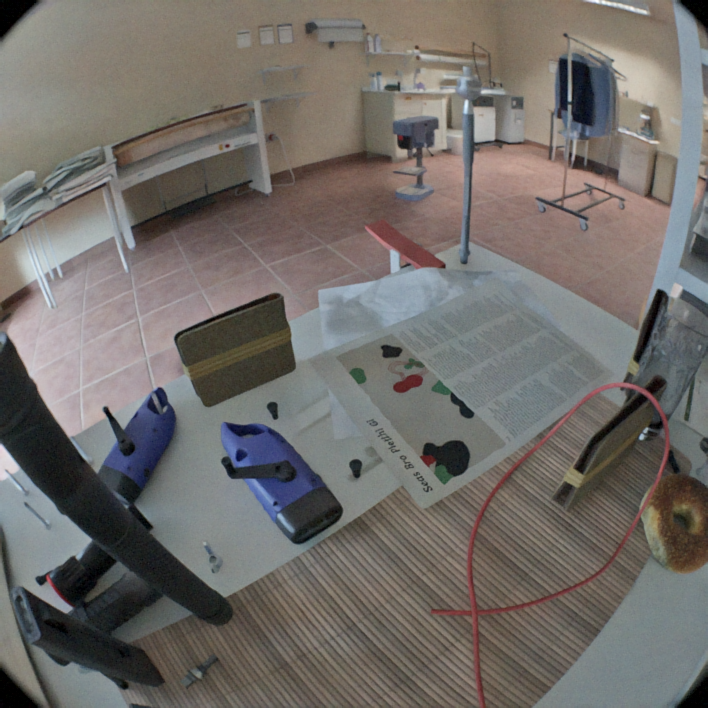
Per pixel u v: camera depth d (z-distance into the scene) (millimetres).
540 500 295
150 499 318
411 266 594
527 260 2355
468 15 3949
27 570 234
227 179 3582
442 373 420
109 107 2411
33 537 265
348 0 3048
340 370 433
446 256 614
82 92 2138
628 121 3697
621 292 2065
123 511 143
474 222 2809
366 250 2517
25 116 1856
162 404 398
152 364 1814
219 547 285
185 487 329
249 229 2947
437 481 321
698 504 228
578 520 274
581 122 2340
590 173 4221
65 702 134
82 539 276
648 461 302
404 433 364
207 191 3517
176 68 2592
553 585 236
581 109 2231
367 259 2424
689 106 287
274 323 393
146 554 153
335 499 292
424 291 533
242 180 3689
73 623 128
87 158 2273
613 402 364
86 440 369
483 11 4018
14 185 1911
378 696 187
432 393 400
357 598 249
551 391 383
